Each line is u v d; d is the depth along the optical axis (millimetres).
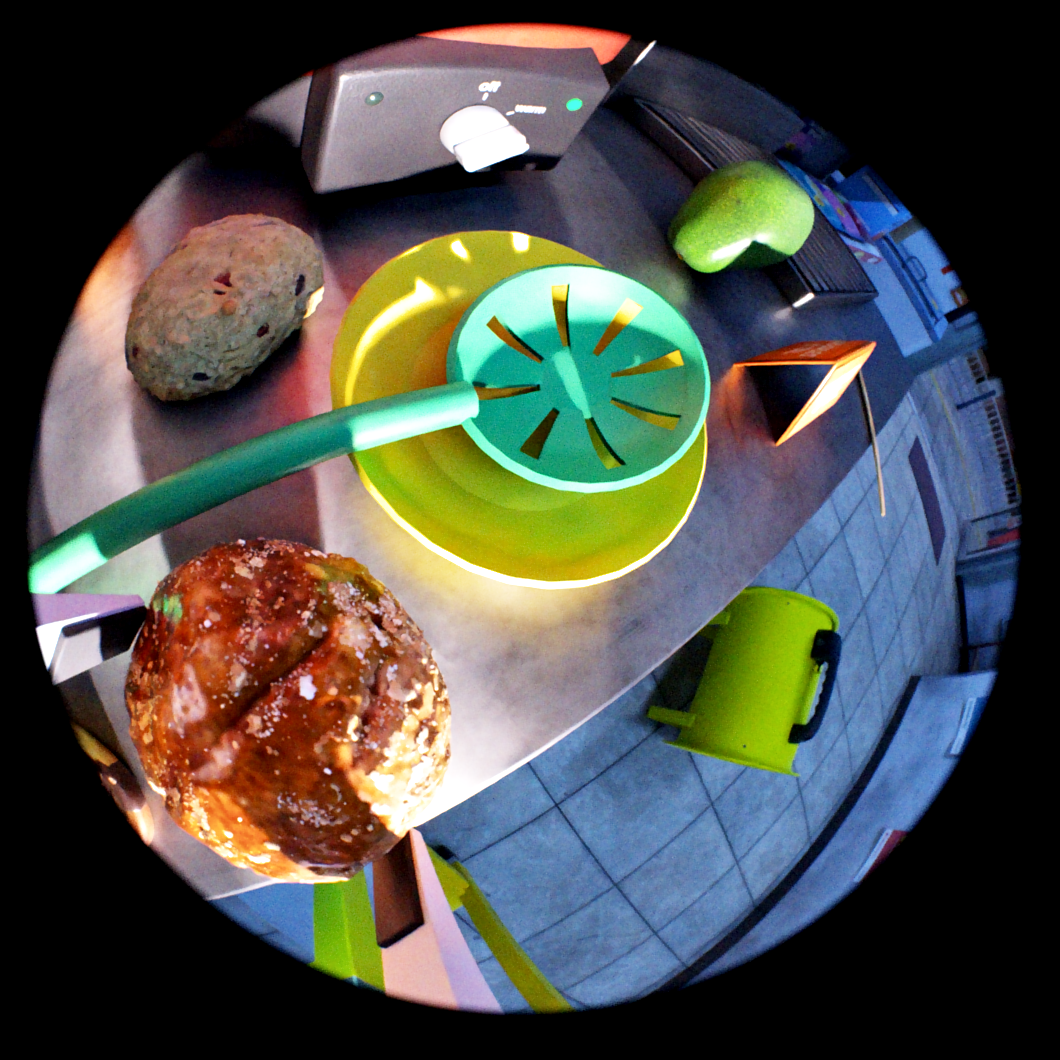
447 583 128
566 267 121
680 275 199
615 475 121
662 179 227
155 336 84
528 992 332
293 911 435
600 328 135
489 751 122
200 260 87
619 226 192
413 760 61
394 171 123
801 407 216
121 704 81
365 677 60
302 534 115
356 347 112
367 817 53
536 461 118
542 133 131
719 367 192
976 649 2230
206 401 109
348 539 120
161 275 82
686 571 160
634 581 150
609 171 206
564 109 118
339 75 65
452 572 129
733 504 176
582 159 200
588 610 142
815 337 249
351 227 138
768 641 884
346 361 108
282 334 114
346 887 264
